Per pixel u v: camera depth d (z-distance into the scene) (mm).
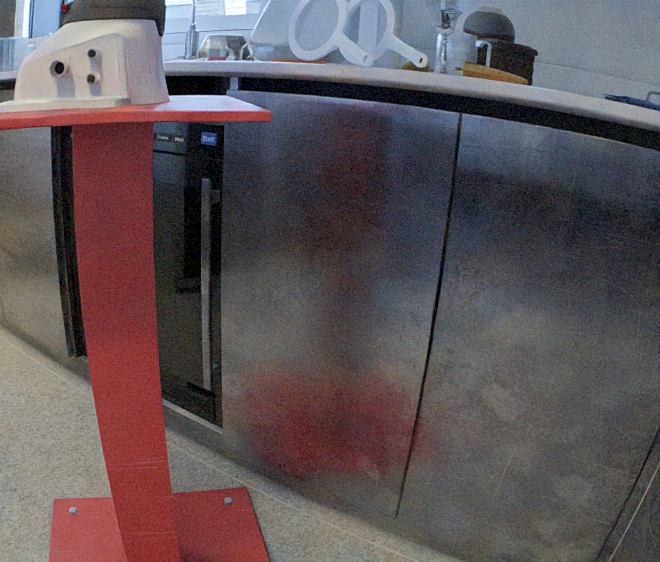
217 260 1160
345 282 968
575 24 1199
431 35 1409
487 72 918
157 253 1594
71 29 568
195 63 1002
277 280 1045
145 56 607
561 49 1240
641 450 758
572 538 859
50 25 2502
